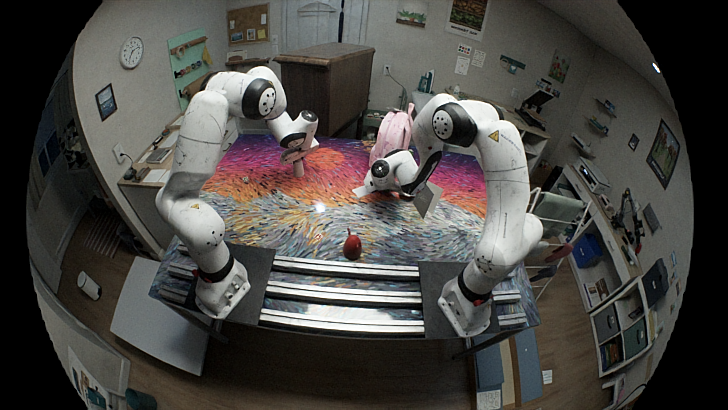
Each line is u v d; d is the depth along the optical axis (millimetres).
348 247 858
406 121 1045
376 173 856
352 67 1592
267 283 758
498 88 2299
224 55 2021
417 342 1465
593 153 1977
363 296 772
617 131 1487
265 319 674
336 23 1943
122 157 1027
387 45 2105
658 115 657
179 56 1276
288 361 1304
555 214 1211
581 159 1887
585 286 1681
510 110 2313
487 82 2271
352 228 1004
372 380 1276
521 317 735
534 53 1850
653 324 596
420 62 2216
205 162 438
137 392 712
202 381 1085
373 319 753
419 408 1152
